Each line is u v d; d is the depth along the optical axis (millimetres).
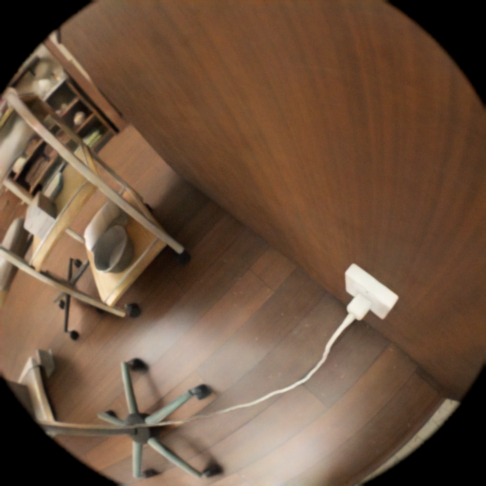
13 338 1379
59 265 1390
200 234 962
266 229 630
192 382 684
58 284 592
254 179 381
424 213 136
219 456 519
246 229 885
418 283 207
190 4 118
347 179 189
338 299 644
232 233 902
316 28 87
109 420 598
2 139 322
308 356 601
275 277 756
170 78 272
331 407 500
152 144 1004
